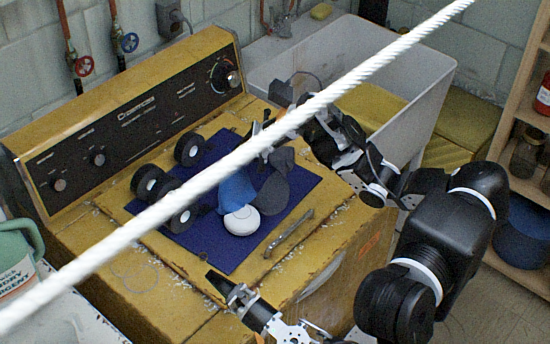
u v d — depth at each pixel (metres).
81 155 1.340
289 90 1.096
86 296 1.397
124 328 1.314
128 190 1.385
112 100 1.367
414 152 2.074
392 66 2.124
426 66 2.027
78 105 1.350
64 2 1.359
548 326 2.222
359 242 1.388
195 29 1.757
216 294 1.188
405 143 1.929
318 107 0.235
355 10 2.441
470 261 0.886
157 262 1.259
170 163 1.453
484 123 2.188
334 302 1.471
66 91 1.496
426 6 2.269
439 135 2.182
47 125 1.298
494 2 2.067
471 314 2.257
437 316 0.960
